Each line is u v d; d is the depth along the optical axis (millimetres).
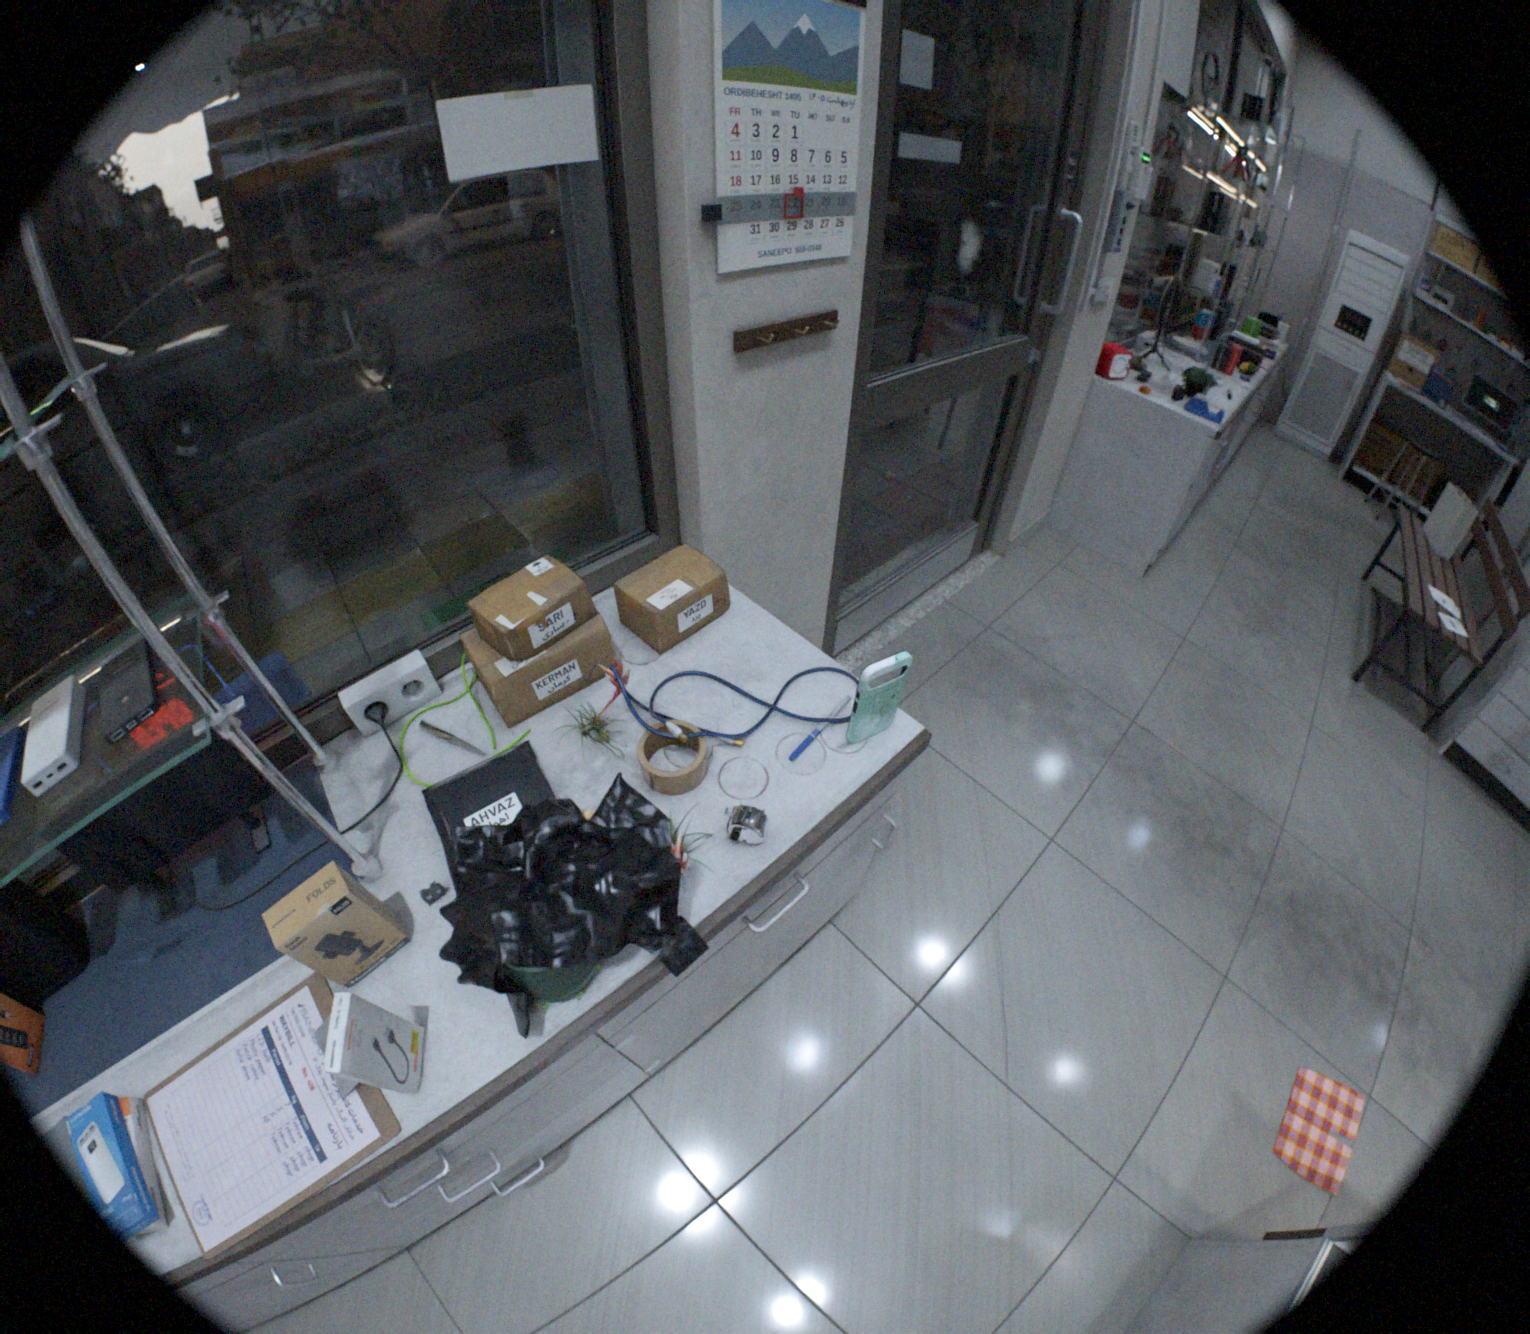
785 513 1212
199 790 617
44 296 279
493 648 836
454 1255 813
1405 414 2870
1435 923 1120
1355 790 1499
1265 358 2742
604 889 561
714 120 624
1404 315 2538
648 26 540
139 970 548
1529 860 1150
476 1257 817
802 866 845
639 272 771
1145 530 2166
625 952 636
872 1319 755
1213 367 2346
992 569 2302
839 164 782
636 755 828
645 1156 992
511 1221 879
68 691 423
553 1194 927
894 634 2030
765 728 860
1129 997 1170
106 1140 345
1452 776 1479
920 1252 843
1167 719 1752
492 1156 689
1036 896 1370
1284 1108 907
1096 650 1979
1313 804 1483
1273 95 1679
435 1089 516
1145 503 2113
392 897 668
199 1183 383
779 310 895
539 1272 812
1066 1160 938
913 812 1553
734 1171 975
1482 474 2431
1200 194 1923
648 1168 975
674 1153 999
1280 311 3026
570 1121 872
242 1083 480
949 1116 1032
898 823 1531
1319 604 2195
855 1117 1044
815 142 731
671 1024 888
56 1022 459
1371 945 1134
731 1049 1150
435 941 633
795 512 1234
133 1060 463
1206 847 1422
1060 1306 721
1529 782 1187
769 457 1084
